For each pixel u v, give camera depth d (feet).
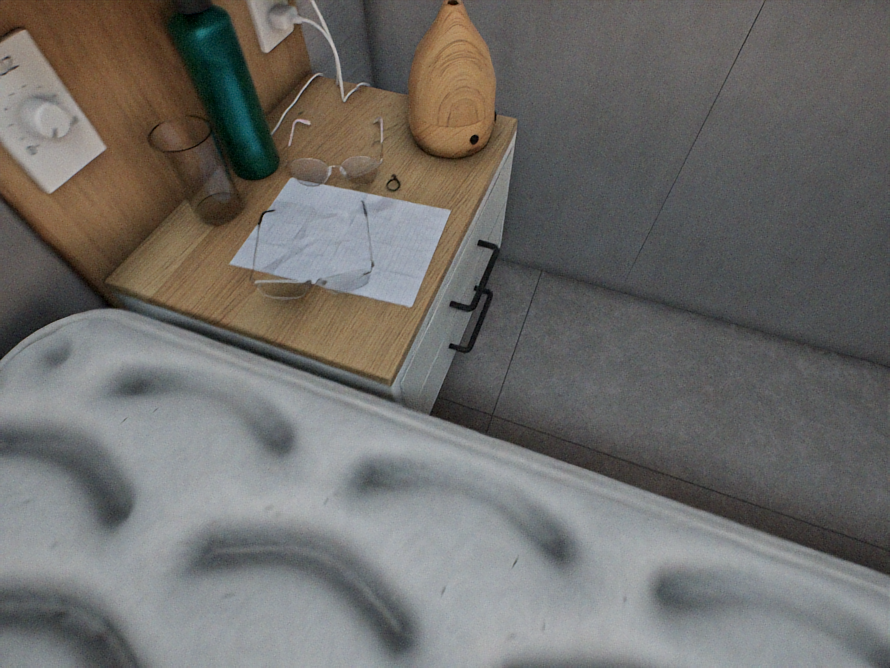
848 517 3.339
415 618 1.062
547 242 4.244
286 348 1.744
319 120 2.461
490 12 2.902
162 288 1.851
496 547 1.115
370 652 1.015
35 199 1.555
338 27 2.952
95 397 1.335
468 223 2.087
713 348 4.097
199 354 1.434
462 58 1.938
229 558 1.163
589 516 1.160
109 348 1.405
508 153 2.510
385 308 1.804
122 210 1.863
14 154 1.444
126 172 1.831
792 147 2.909
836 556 3.201
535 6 2.790
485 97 2.070
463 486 1.231
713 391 3.871
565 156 3.501
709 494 3.421
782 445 3.624
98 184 1.741
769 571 1.119
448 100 2.022
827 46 2.465
